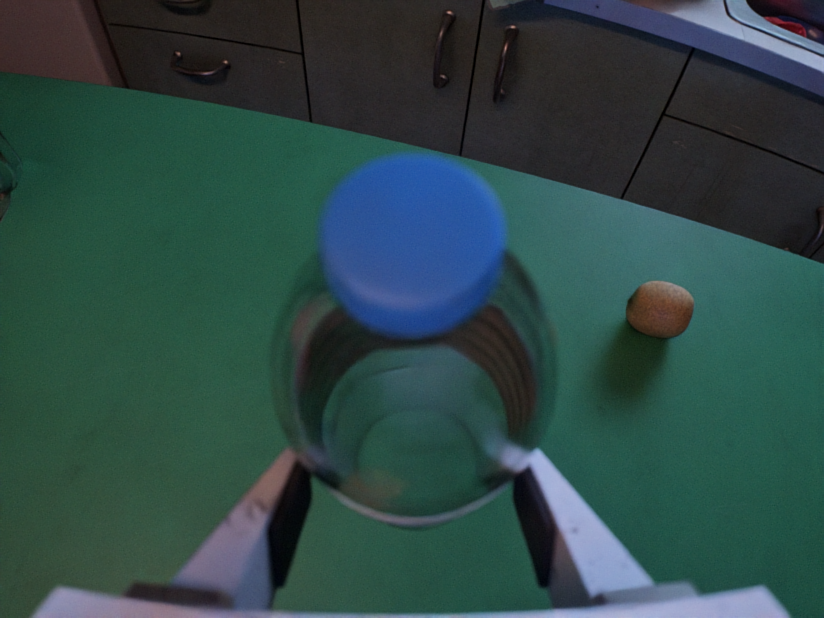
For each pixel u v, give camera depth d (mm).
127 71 991
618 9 608
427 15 727
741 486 349
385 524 326
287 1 769
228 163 482
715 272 451
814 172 710
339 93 896
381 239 50
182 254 424
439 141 919
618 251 455
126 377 364
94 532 305
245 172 477
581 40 686
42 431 337
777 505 342
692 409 380
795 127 667
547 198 482
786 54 576
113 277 408
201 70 891
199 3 811
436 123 888
